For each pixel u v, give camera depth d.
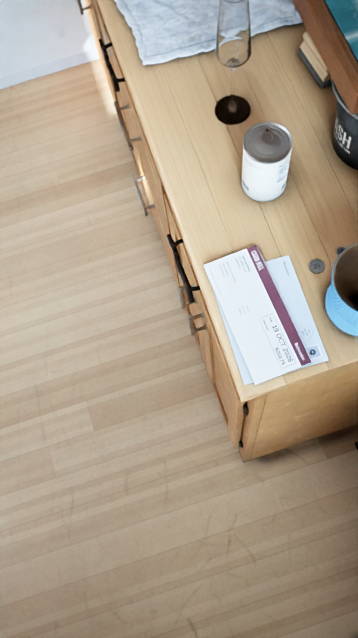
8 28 2.345
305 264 0.972
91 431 1.799
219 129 1.072
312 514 1.672
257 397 0.933
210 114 1.085
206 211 1.019
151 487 1.730
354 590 1.600
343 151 1.008
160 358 1.858
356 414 1.543
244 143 0.931
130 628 1.612
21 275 1.992
